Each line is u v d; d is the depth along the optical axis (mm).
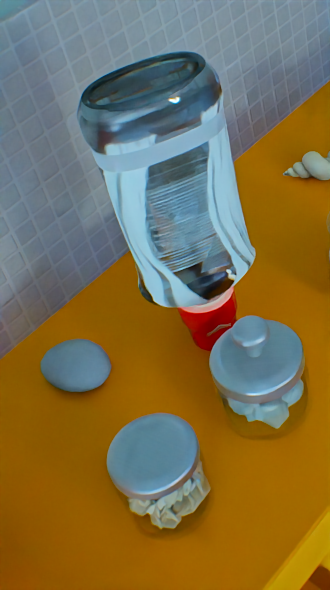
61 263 792
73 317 692
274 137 826
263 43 902
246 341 546
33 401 637
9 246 738
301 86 982
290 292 679
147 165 515
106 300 701
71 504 571
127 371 645
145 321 678
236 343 549
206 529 544
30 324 789
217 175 545
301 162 773
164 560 534
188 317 619
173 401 619
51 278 789
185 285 585
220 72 866
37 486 584
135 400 624
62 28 699
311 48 971
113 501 568
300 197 759
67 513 566
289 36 932
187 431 527
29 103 701
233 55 872
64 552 547
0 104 680
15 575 541
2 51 664
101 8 722
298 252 710
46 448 605
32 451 605
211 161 535
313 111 848
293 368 557
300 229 729
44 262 775
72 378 623
